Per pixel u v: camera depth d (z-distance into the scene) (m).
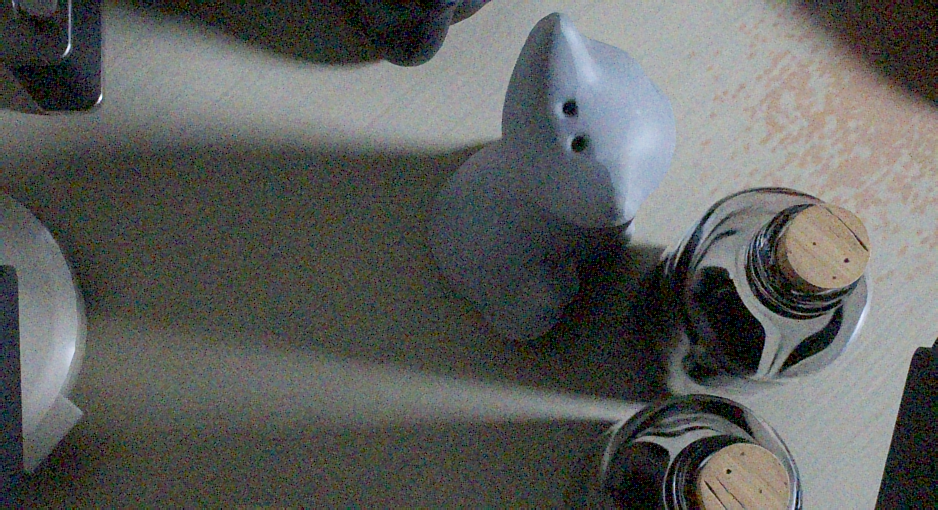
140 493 0.342
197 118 0.360
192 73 0.362
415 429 0.348
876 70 0.370
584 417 0.350
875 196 0.364
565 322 0.354
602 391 0.352
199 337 0.350
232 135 0.360
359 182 0.359
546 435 0.349
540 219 0.302
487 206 0.311
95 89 0.350
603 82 0.256
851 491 0.350
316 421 0.347
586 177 0.252
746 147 0.365
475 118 0.363
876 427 0.353
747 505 0.247
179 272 0.353
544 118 0.257
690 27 0.371
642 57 0.368
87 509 0.341
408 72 0.365
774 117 0.367
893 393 0.355
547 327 0.337
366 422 0.348
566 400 0.351
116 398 0.346
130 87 0.361
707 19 0.371
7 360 0.132
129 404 0.346
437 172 0.360
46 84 0.336
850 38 0.372
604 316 0.355
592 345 0.354
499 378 0.351
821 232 0.257
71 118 0.359
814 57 0.371
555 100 0.255
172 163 0.358
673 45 0.369
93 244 0.353
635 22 0.370
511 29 0.368
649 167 0.260
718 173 0.363
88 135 0.358
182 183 0.357
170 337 0.349
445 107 0.364
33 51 0.320
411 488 0.345
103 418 0.345
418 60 0.352
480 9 0.369
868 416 0.353
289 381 0.349
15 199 0.354
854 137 0.367
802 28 0.372
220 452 0.345
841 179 0.364
